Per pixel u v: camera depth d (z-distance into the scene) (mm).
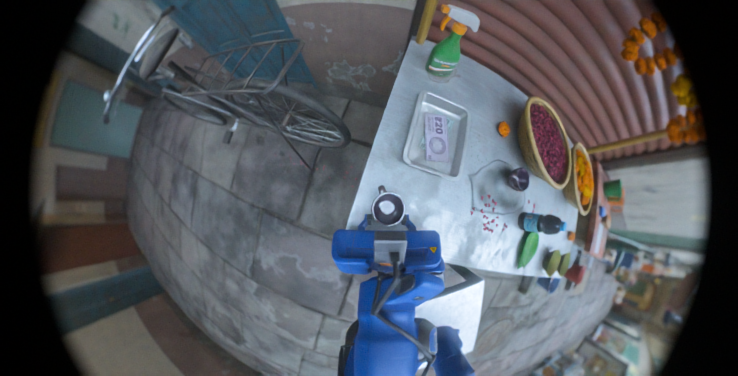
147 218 1039
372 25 408
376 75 725
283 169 1041
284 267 1017
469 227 363
